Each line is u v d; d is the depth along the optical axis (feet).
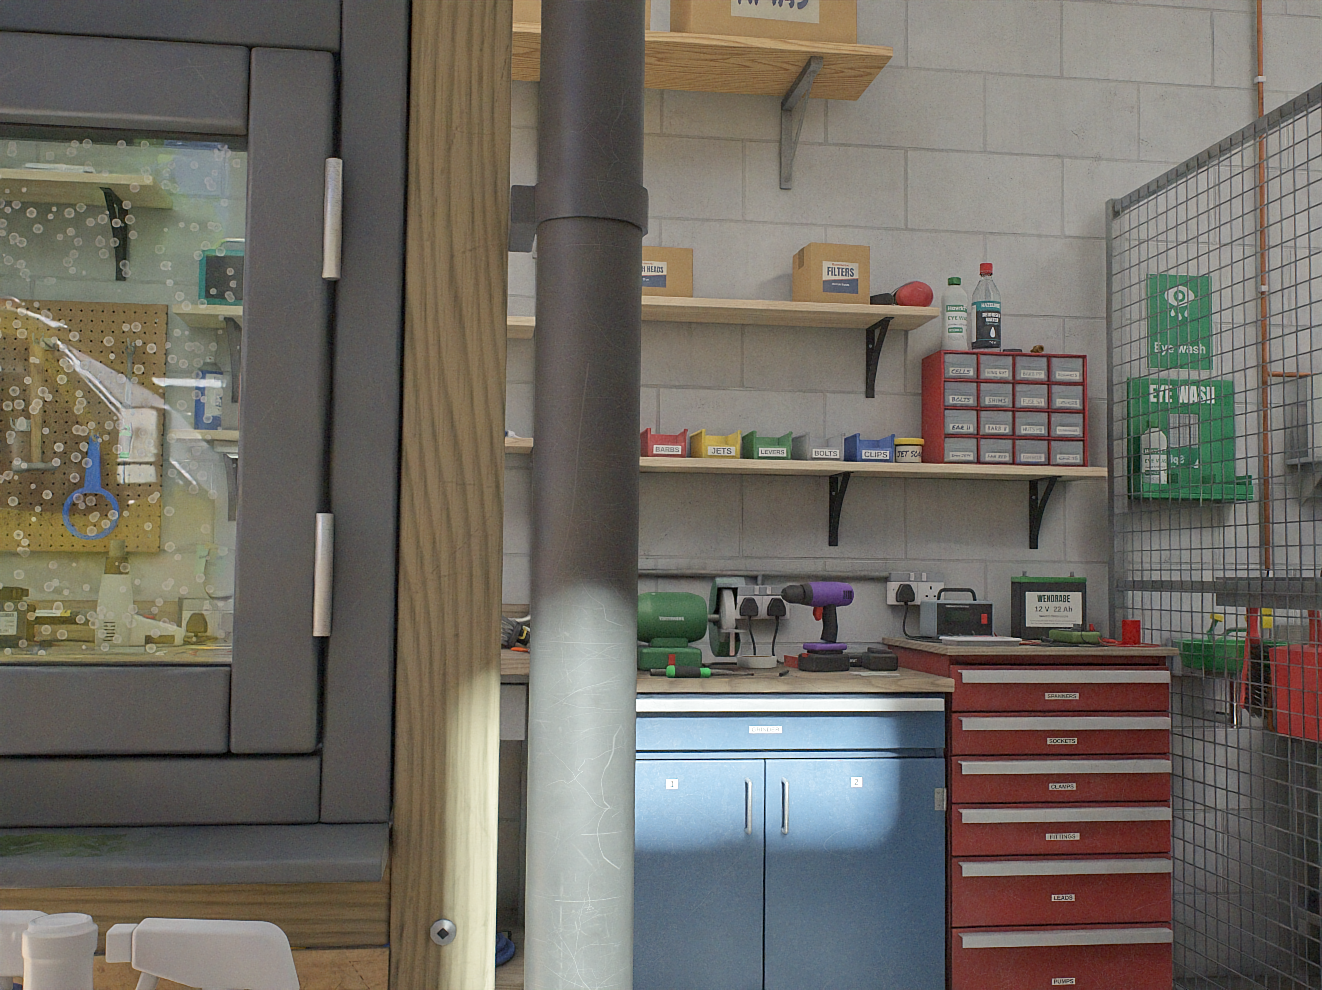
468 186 3.162
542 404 2.856
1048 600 11.997
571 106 2.859
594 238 2.836
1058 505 12.536
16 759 2.947
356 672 3.051
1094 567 12.549
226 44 3.097
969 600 12.123
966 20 12.687
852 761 10.320
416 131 3.153
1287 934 12.600
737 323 12.184
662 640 10.940
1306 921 9.408
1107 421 12.490
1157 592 12.619
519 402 11.910
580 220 2.839
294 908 3.032
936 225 12.531
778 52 11.231
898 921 10.298
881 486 12.315
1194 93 12.962
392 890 3.051
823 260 11.689
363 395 3.089
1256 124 10.233
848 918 10.247
